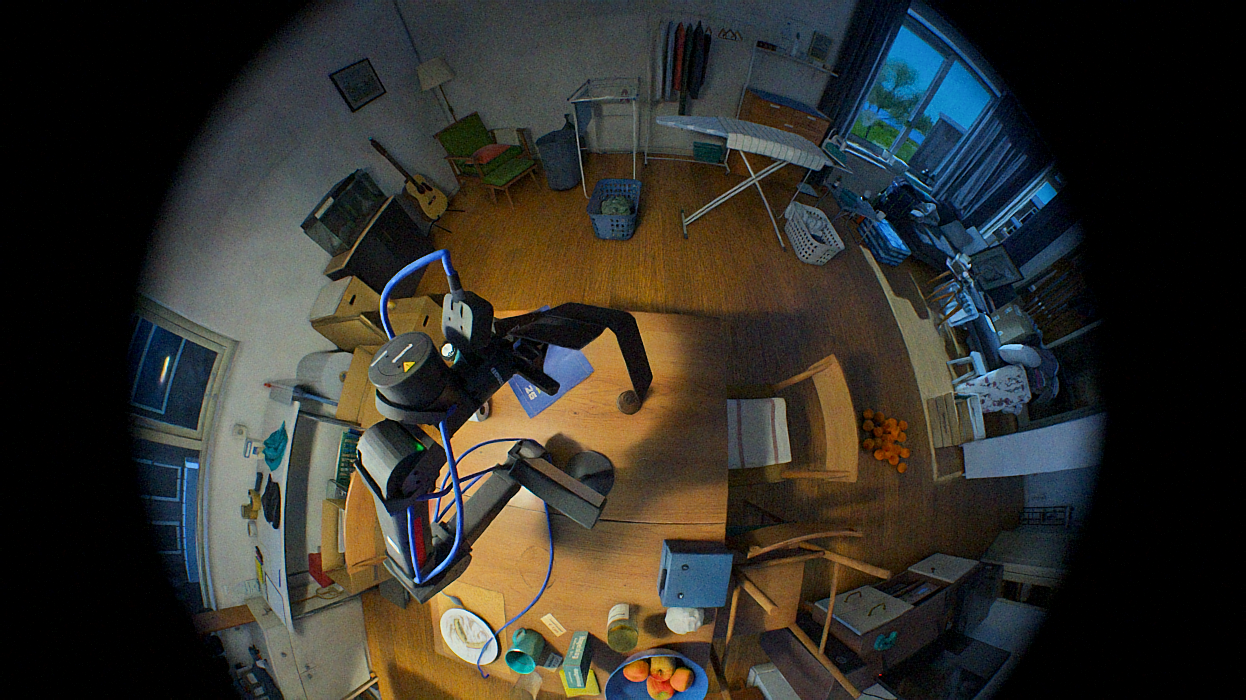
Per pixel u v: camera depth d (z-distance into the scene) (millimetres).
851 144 1532
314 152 627
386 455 157
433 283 1819
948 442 1003
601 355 692
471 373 228
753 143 963
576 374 674
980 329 1127
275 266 677
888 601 614
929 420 1216
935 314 1537
